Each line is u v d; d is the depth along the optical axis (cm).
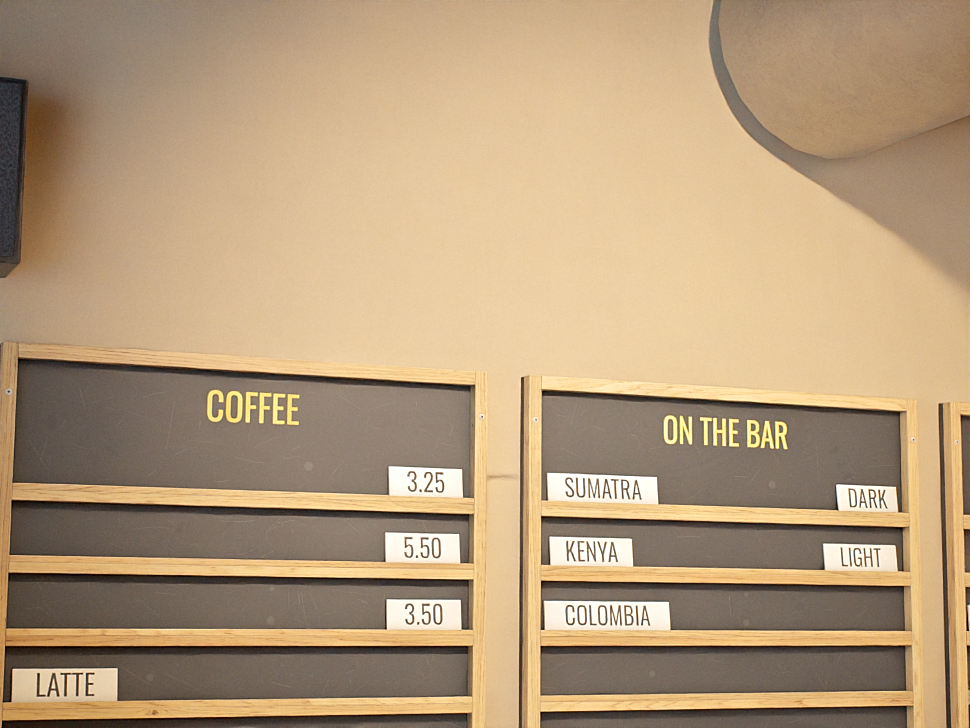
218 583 223.5
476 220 244.9
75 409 219.2
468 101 246.6
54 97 224.0
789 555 256.7
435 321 240.7
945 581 267.3
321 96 238.1
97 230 224.1
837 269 267.4
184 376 225.0
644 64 258.4
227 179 231.6
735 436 255.5
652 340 253.5
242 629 222.2
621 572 243.9
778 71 248.3
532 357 245.7
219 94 232.5
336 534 230.4
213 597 223.1
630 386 247.8
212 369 225.3
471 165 245.6
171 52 230.7
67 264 222.1
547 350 246.8
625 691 243.9
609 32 256.8
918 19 221.4
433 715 232.6
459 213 244.0
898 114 241.1
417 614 232.9
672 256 256.4
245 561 223.4
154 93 229.1
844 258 268.1
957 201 277.7
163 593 220.7
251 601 224.9
